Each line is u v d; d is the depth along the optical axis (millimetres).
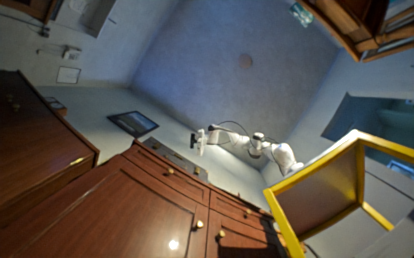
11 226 102
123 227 278
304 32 2124
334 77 1990
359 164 341
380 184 707
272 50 2310
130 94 2532
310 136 2020
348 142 331
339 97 1713
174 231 351
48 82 1042
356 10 266
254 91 2541
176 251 295
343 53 1916
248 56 2341
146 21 1945
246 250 398
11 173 177
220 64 2485
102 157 893
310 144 1932
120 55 1948
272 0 2038
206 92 2639
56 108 486
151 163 581
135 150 577
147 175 491
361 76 1374
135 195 390
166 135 1907
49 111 429
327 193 397
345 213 395
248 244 430
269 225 601
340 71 1874
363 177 342
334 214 420
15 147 225
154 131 1797
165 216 384
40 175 240
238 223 510
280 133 2678
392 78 864
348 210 395
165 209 409
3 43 431
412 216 90
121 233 261
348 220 827
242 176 2118
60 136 387
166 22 2362
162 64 2582
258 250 418
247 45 2343
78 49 1167
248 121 2690
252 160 2878
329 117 1777
